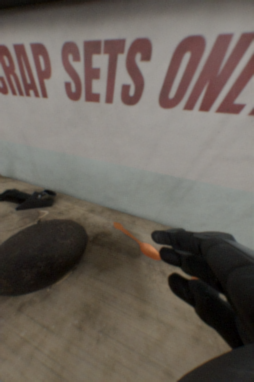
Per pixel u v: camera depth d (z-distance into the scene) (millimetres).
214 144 123
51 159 223
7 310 83
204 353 80
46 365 66
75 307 91
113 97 126
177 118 119
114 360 71
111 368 68
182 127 123
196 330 90
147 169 168
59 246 85
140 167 170
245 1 72
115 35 98
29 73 138
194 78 98
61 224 105
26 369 64
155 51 96
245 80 90
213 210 175
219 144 121
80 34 104
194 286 58
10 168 297
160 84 108
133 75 109
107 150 170
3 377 61
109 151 170
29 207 197
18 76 145
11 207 197
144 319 91
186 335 87
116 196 229
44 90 145
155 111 122
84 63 116
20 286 67
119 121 140
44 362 67
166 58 97
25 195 190
